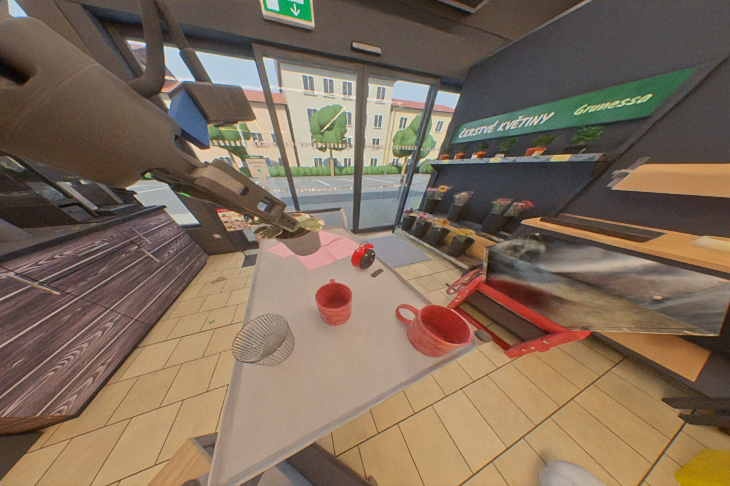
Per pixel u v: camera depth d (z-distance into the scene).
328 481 0.493
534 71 1.143
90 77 0.066
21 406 0.559
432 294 1.370
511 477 0.564
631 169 0.898
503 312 0.924
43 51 0.057
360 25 1.128
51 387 0.626
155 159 0.086
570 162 1.093
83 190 1.015
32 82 0.057
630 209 0.935
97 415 0.713
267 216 0.125
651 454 0.607
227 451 0.185
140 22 0.912
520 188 1.365
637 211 0.917
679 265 0.632
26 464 0.596
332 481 0.493
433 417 0.700
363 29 1.144
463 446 0.627
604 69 0.908
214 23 0.953
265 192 0.116
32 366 0.598
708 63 0.686
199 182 0.086
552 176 1.183
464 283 1.199
